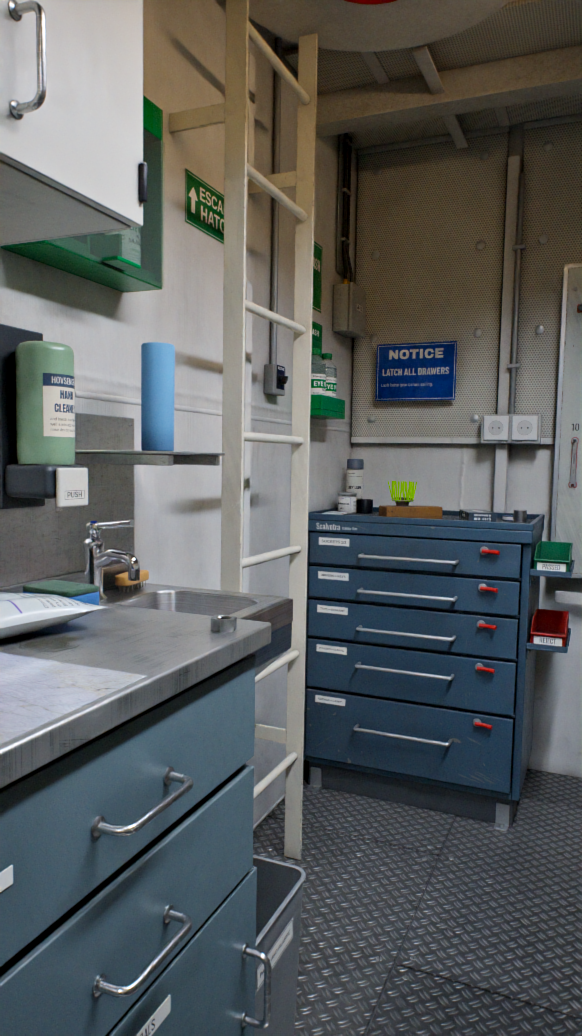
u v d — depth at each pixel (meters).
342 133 2.343
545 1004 1.513
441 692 2.255
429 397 2.659
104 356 1.431
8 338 1.184
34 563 1.278
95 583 1.338
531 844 2.149
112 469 1.460
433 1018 1.469
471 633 2.205
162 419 1.356
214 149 1.779
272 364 2.082
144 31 1.497
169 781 0.781
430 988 1.553
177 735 0.799
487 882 1.950
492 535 2.158
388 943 1.696
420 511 2.376
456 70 2.146
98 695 0.667
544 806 2.389
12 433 1.203
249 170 1.580
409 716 2.302
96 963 0.685
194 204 1.705
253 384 2.041
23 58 0.781
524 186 2.463
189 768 0.827
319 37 1.883
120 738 0.701
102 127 0.906
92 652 0.816
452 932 1.740
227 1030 0.953
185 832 0.826
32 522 1.268
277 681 2.304
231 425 1.585
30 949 0.613
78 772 0.646
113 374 1.460
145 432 1.361
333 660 2.390
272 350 2.114
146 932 0.761
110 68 0.914
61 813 0.628
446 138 2.607
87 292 1.375
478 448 2.674
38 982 0.612
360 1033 1.428
